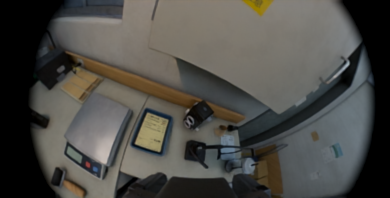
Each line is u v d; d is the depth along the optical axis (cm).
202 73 34.8
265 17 8.2
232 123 58.7
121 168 18.6
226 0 7.5
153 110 36.3
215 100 47.0
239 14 9.0
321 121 54.4
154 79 37.9
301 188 41.0
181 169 29.4
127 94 35.5
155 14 9.2
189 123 35.9
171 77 36.9
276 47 11.7
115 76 32.0
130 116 31.4
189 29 11.8
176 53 15.4
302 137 77.1
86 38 14.2
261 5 6.8
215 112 50.5
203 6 8.7
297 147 78.9
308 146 62.8
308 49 9.0
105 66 26.8
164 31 11.9
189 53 15.4
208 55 15.6
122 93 34.2
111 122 22.2
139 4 13.0
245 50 13.8
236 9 8.4
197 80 37.7
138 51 26.5
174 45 14.1
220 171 35.3
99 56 24.0
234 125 54.2
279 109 27.0
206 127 47.4
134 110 33.7
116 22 16.1
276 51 12.3
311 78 13.9
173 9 8.9
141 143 27.1
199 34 12.5
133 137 26.0
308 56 10.1
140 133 29.2
